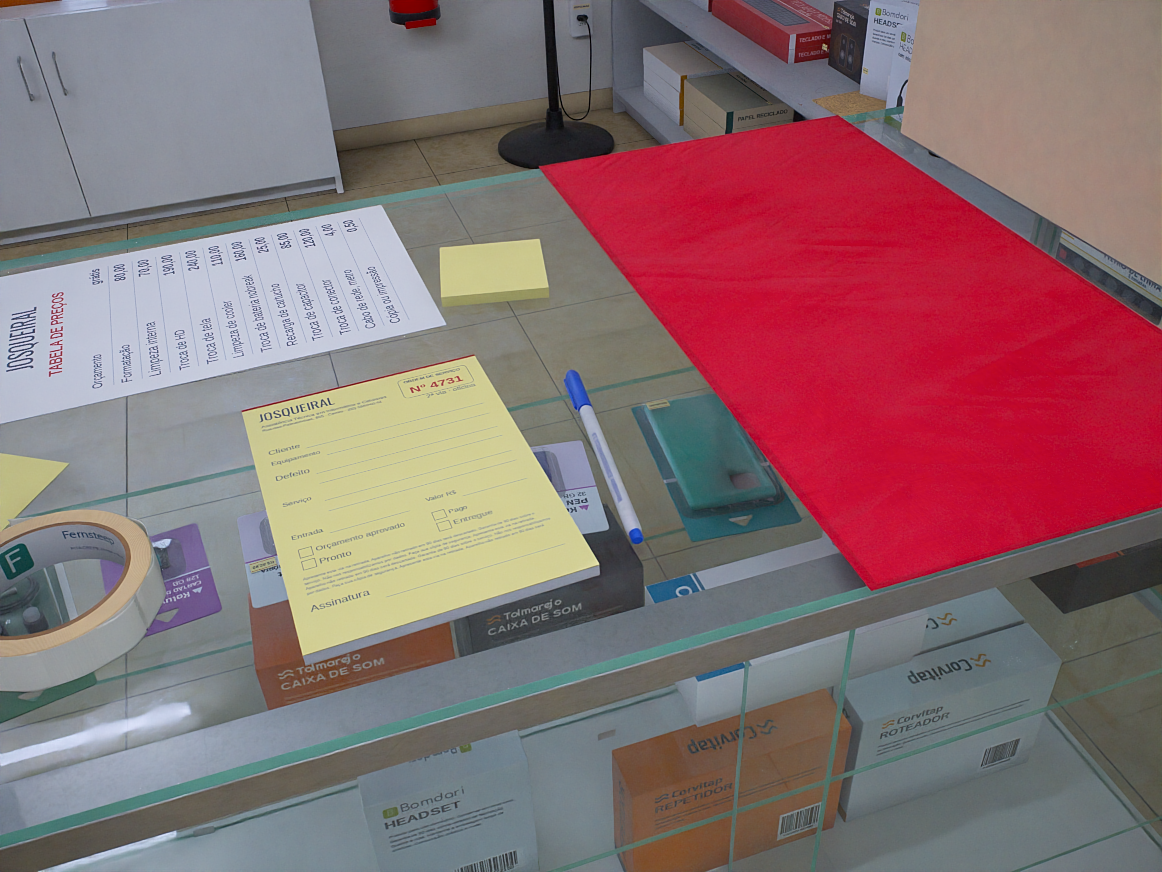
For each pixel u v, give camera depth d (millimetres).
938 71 882
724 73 3231
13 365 720
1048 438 613
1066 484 580
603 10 3496
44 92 2789
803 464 603
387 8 3279
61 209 2967
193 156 3000
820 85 2532
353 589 529
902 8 2294
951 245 801
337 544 555
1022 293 742
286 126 3035
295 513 576
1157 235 714
